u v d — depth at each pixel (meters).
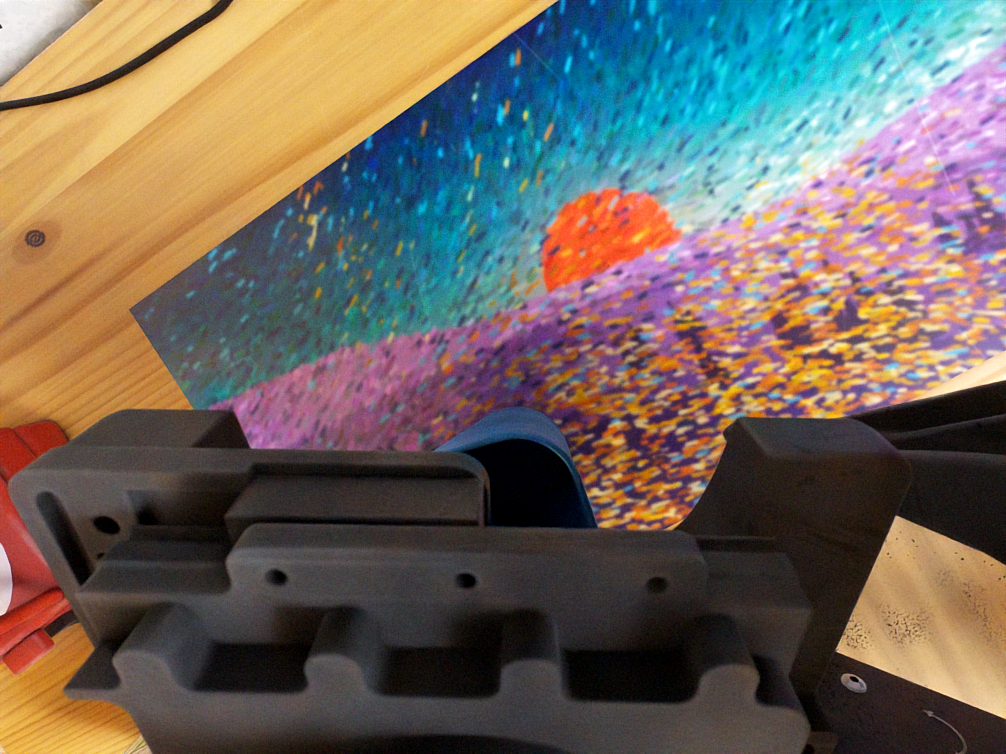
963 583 0.255
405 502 0.059
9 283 0.270
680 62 0.224
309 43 0.240
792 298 0.230
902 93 0.216
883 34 0.215
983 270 0.221
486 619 0.055
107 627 0.057
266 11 0.240
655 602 0.053
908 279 0.224
